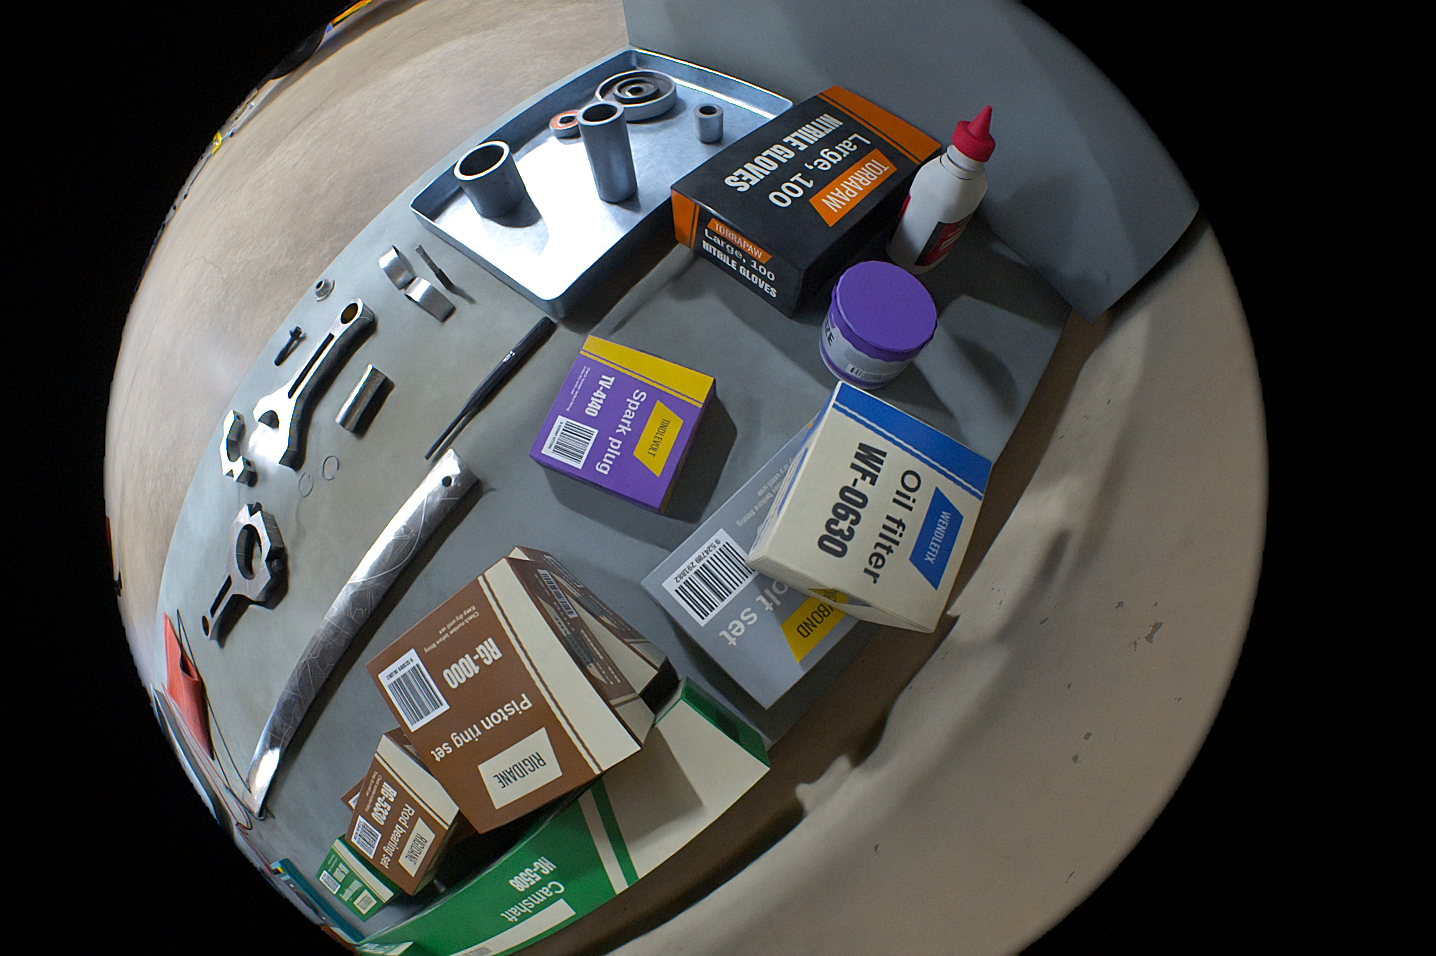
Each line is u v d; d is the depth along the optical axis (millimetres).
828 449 202
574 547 353
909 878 152
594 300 395
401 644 225
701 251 390
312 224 739
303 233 736
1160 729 85
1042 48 151
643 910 312
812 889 201
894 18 246
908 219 333
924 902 128
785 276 335
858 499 197
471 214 424
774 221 325
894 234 363
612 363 352
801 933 165
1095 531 233
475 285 406
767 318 384
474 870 289
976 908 98
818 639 285
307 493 373
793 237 321
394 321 404
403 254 422
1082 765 119
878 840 201
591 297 395
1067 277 356
